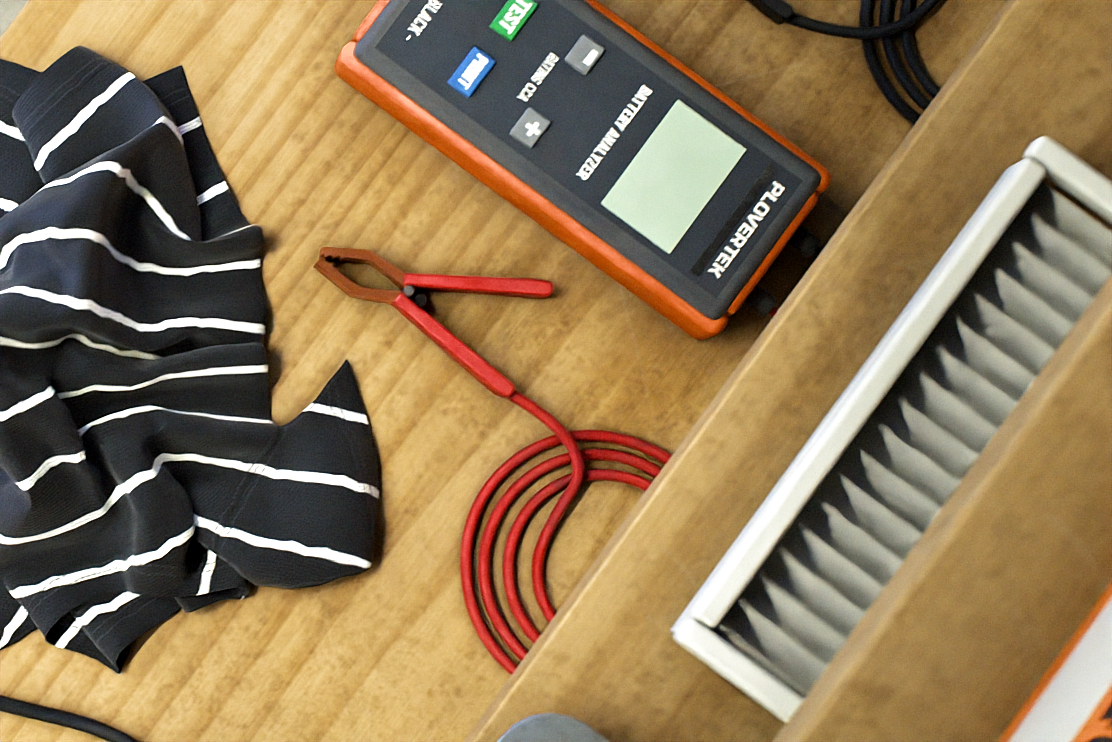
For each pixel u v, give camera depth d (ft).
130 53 4.728
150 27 4.732
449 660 4.630
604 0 4.739
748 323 4.686
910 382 3.202
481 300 4.689
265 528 4.598
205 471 4.640
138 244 4.658
